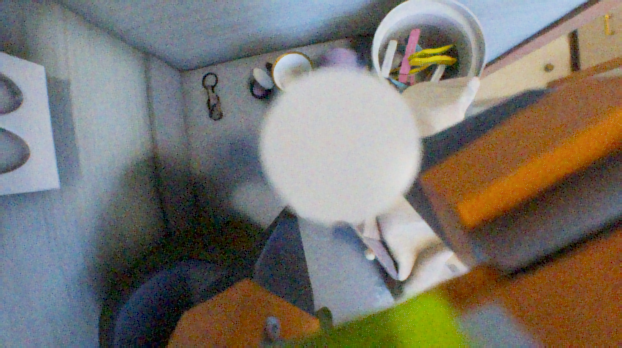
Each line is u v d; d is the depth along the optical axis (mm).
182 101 307
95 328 168
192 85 306
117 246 198
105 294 181
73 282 157
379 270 282
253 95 286
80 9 170
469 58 196
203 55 276
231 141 302
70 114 167
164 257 150
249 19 217
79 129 174
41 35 148
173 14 195
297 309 61
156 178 259
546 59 923
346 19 233
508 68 956
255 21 222
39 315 133
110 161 200
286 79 252
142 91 246
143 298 180
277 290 59
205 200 316
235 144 301
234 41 254
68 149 164
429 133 178
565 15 239
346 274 290
